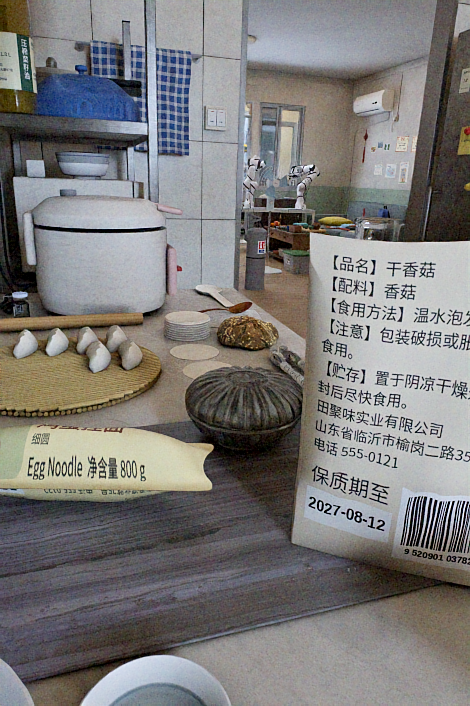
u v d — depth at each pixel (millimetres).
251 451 526
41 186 1307
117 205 932
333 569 370
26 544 383
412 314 325
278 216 8232
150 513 424
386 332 331
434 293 322
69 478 400
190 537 397
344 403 346
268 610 332
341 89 8229
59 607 329
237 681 288
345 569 370
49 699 274
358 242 340
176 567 366
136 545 386
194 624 320
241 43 1924
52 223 915
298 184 7787
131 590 344
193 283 2178
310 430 370
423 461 336
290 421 506
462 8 2133
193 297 1210
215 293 1224
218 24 1879
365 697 282
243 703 276
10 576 352
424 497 347
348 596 346
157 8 1805
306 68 7544
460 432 324
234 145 2039
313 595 346
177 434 555
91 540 390
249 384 524
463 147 2120
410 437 336
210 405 499
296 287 5371
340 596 346
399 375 331
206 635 313
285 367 742
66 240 915
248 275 5118
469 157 2092
